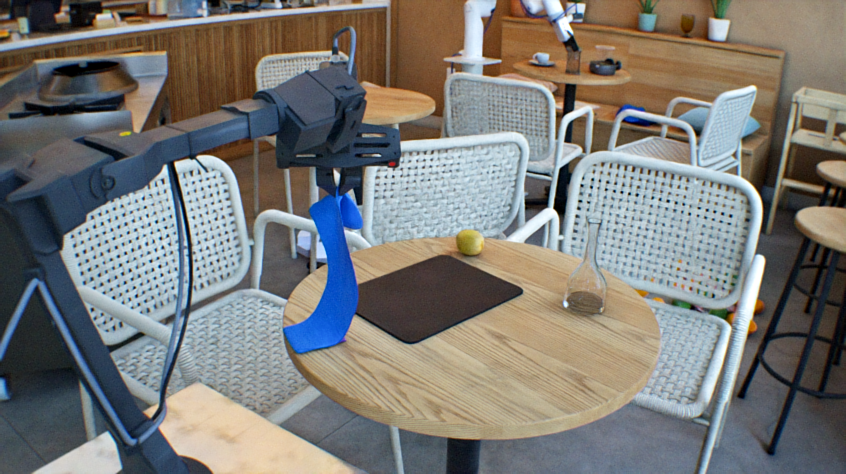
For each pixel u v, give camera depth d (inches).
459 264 49.78
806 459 72.82
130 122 70.33
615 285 47.63
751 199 63.55
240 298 69.92
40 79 106.48
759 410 81.94
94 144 22.24
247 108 25.37
